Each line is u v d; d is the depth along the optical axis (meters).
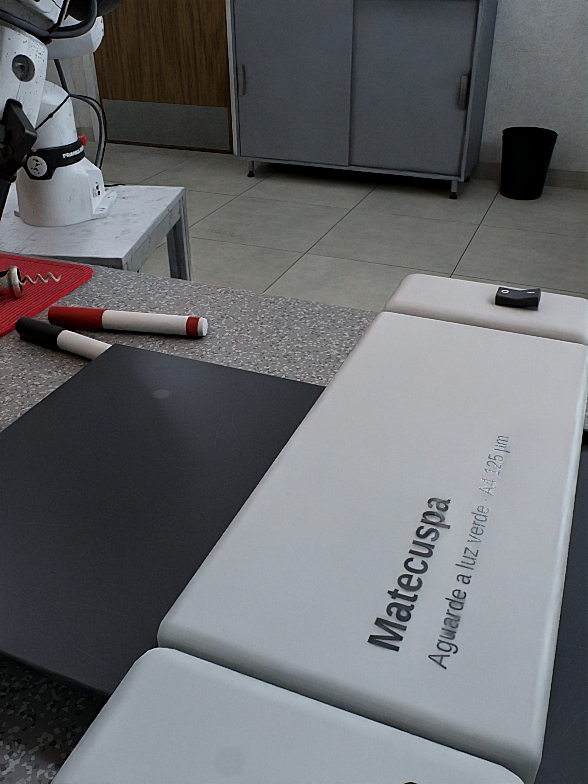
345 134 3.504
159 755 0.186
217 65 4.024
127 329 0.601
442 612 0.228
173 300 0.658
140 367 0.476
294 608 0.230
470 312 0.406
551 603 0.231
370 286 2.622
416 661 0.212
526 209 3.353
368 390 0.340
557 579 0.240
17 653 0.285
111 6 0.723
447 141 3.358
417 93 3.301
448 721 0.196
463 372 0.354
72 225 1.332
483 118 3.591
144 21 4.056
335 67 3.360
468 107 3.220
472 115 3.272
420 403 0.330
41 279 0.653
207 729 0.192
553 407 0.326
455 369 0.356
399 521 0.264
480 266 2.772
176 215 1.495
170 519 0.351
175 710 0.197
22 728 0.300
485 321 0.401
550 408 0.326
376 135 3.472
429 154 3.420
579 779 0.239
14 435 0.412
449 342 0.380
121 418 0.425
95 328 0.608
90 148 4.445
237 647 0.218
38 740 0.295
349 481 0.284
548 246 2.947
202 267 2.791
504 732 0.193
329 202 3.465
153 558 0.329
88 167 1.356
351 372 0.355
